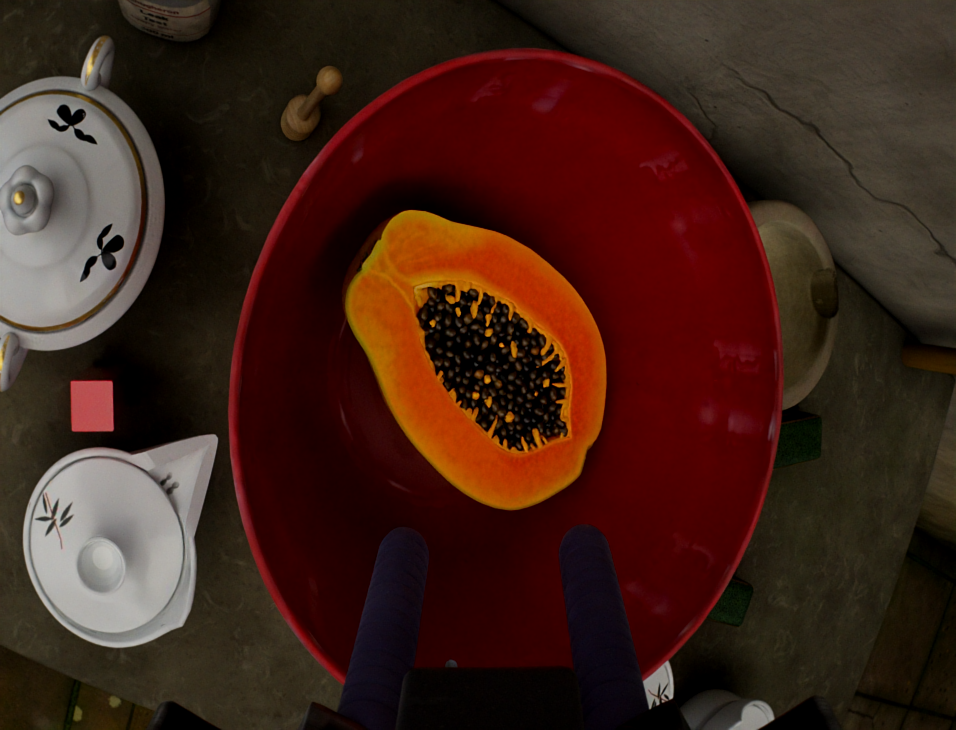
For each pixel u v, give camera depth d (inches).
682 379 17.14
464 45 17.99
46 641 15.70
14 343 11.75
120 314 12.83
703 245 15.57
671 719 5.74
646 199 15.86
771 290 14.64
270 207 16.78
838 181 18.40
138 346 16.02
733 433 15.94
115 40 15.10
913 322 24.24
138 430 16.18
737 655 23.09
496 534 18.37
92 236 11.74
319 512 15.61
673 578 15.75
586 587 8.09
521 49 12.25
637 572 16.40
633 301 17.74
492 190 17.21
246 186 16.54
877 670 77.08
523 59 12.37
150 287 16.00
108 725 48.10
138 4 13.31
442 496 18.64
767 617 23.40
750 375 15.58
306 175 11.23
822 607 24.41
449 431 15.93
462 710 4.66
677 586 15.57
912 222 17.97
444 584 16.93
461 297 15.74
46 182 10.26
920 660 80.67
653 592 15.82
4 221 10.13
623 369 18.37
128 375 16.00
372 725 6.21
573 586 8.29
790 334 20.42
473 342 16.08
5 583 15.26
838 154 17.15
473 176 16.69
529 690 4.81
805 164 18.59
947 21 10.56
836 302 19.45
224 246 16.50
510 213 17.84
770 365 15.09
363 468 17.77
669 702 5.92
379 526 17.34
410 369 15.30
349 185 14.12
